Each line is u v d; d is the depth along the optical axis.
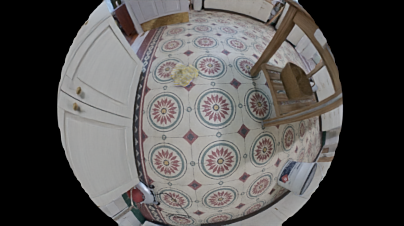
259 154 0.549
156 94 0.686
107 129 0.275
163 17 0.850
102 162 0.171
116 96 0.366
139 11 0.559
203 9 1.356
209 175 0.520
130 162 0.386
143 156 0.549
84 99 0.132
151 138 0.592
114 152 0.284
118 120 0.372
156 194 0.446
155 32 0.994
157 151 0.566
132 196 0.279
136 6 0.431
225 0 0.911
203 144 0.586
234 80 0.718
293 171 0.314
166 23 0.985
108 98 0.304
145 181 0.481
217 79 0.719
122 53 0.359
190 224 0.308
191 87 0.699
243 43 0.882
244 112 0.644
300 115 0.250
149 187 0.422
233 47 0.845
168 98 0.676
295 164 0.359
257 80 0.725
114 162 0.255
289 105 0.433
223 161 0.549
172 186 0.486
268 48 0.414
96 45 0.125
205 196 0.460
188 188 0.485
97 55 0.162
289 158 0.498
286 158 0.505
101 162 0.164
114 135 0.320
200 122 0.627
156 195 0.442
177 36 0.913
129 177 0.317
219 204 0.425
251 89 0.697
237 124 0.620
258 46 0.890
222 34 0.925
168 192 0.464
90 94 0.169
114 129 0.329
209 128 0.615
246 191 0.453
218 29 0.969
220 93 0.685
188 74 0.676
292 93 0.380
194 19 1.094
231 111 0.647
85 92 0.136
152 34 0.980
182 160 0.553
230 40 0.887
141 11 0.579
